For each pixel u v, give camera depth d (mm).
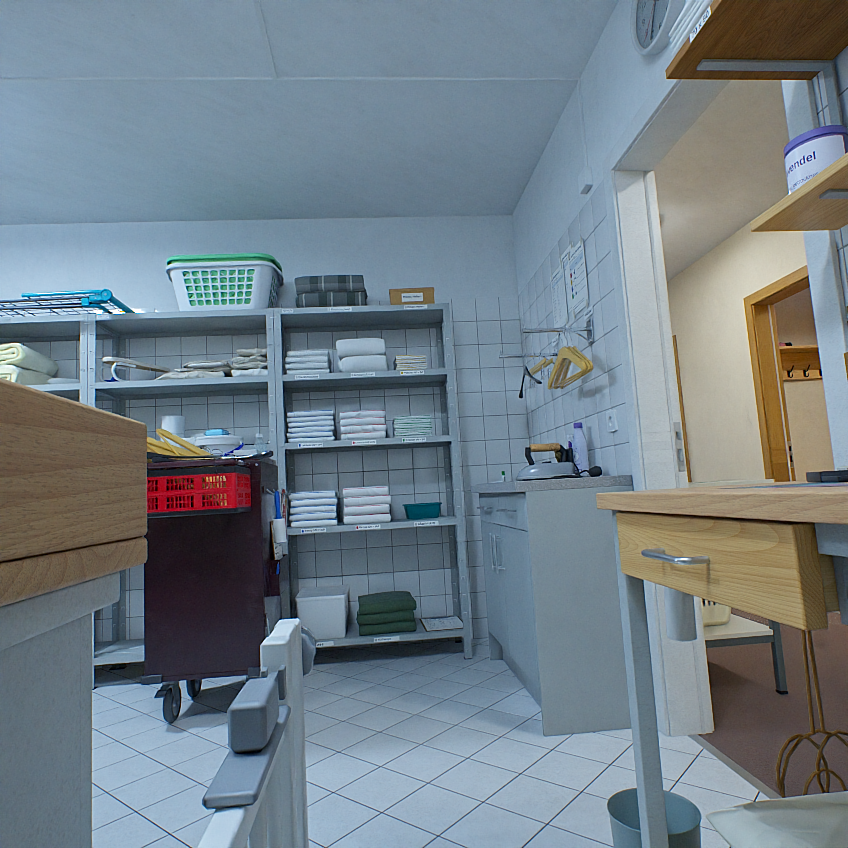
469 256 3829
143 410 3543
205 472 2197
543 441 3396
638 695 1048
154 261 3662
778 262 3930
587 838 1490
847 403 1203
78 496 340
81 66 2363
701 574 797
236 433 3571
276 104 2662
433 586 3558
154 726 2421
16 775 306
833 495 545
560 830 1530
